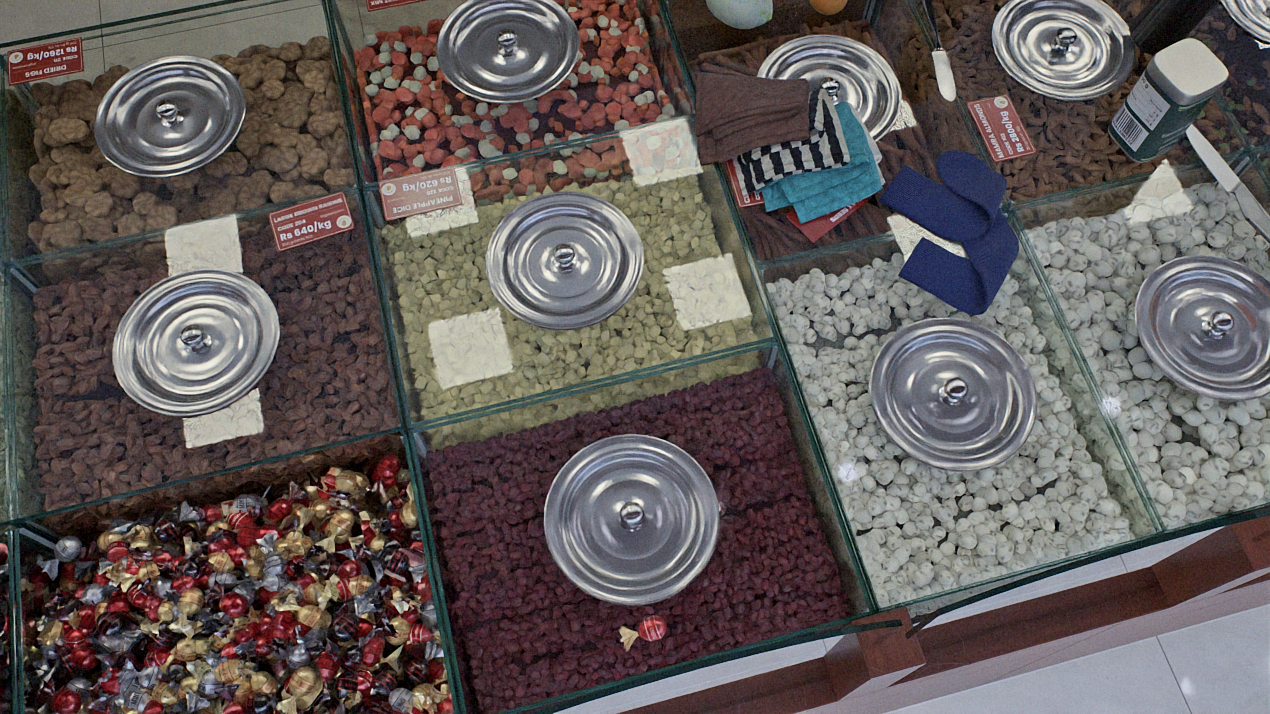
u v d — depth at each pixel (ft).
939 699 6.397
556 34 4.684
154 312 4.119
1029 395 3.974
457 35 4.664
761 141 4.238
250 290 4.134
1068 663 6.486
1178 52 4.074
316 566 3.821
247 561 3.816
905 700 5.444
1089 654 6.196
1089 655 6.505
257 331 4.096
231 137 4.419
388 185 4.332
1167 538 3.026
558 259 4.136
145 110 4.509
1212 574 3.960
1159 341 4.094
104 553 4.017
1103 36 4.699
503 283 4.151
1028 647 4.240
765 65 4.585
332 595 3.756
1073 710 6.375
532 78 4.592
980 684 6.018
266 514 3.964
